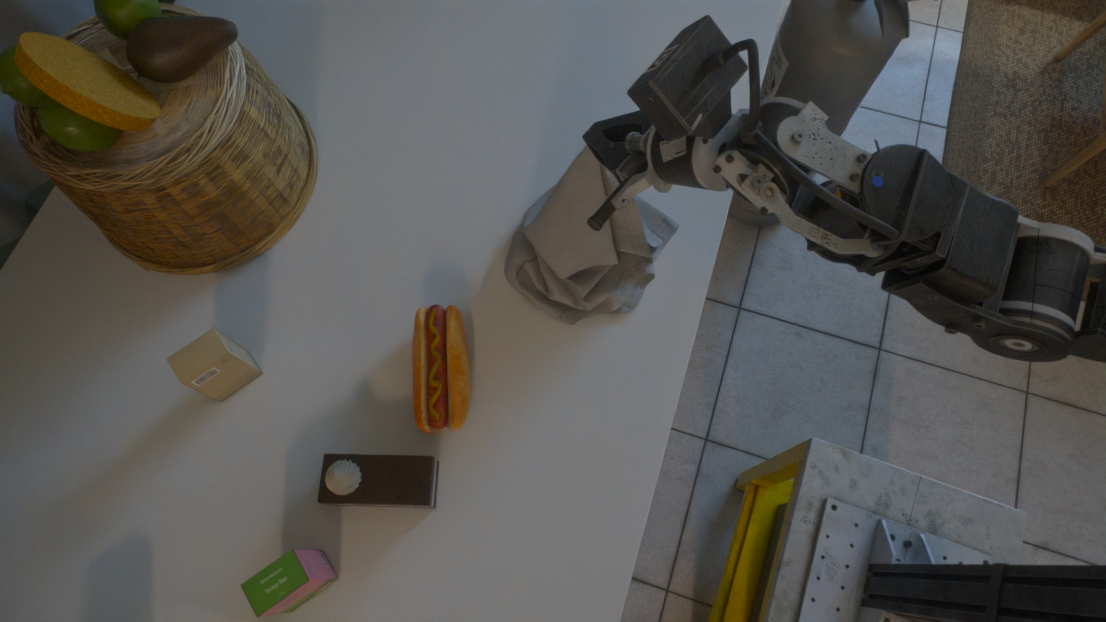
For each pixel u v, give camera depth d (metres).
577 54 0.954
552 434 0.771
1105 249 0.476
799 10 1.146
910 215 0.420
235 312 0.832
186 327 0.826
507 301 0.828
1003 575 0.658
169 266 0.838
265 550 0.735
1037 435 1.485
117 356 0.816
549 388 0.790
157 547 0.739
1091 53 1.822
